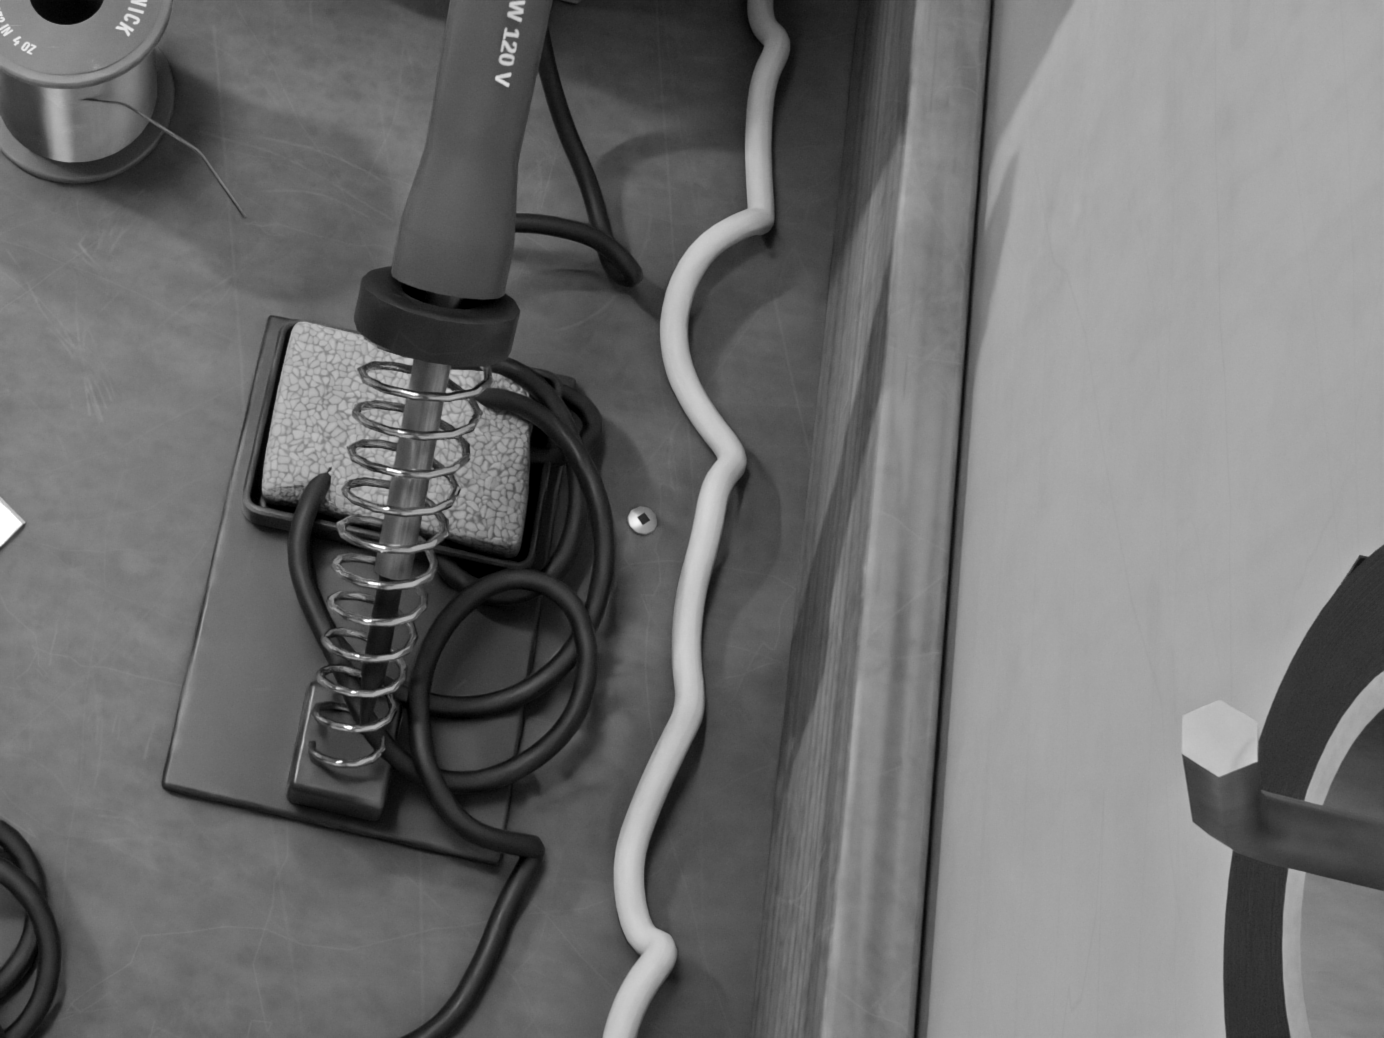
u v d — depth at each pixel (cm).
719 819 53.5
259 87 62.7
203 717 54.2
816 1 63.9
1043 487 44.7
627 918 51.9
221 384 58.6
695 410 57.6
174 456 57.7
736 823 53.5
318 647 55.0
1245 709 33.0
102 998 51.7
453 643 55.1
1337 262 32.9
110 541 56.7
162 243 60.5
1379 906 18.2
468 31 47.1
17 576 56.3
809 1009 46.2
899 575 49.1
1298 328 33.8
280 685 54.6
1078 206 46.2
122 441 57.9
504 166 47.6
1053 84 49.9
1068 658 41.2
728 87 62.7
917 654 48.3
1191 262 39.0
